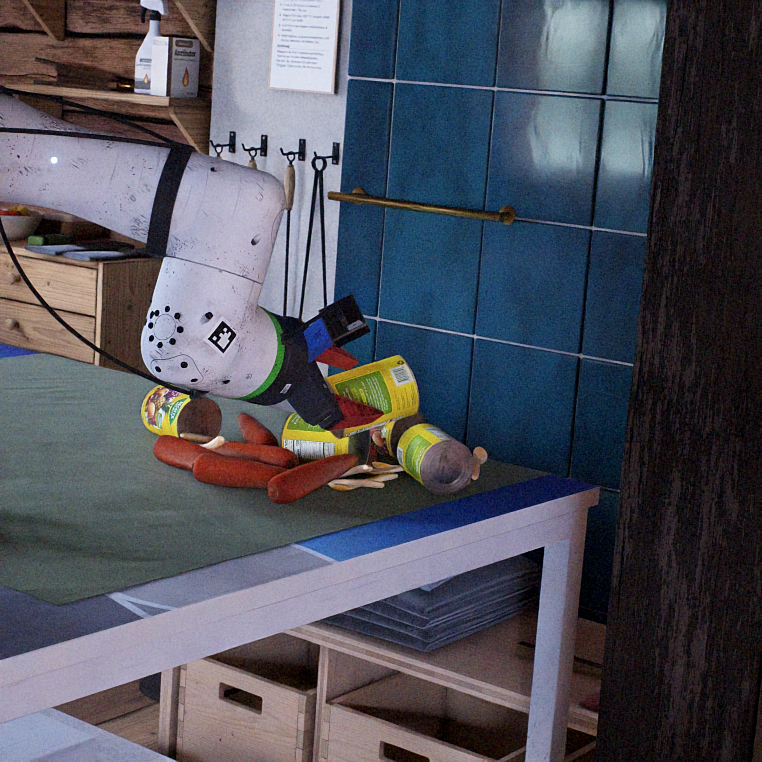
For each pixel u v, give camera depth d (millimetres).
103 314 4490
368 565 1953
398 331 3120
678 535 1695
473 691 2607
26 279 1586
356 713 2776
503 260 2965
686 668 1705
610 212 2827
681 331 1669
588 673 2650
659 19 2735
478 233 2991
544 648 2379
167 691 3020
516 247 2946
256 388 1758
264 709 2897
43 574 1784
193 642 1750
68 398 2684
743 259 1619
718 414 1654
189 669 2998
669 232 1665
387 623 2726
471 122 2976
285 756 2879
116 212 1683
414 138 3054
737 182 1614
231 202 1669
